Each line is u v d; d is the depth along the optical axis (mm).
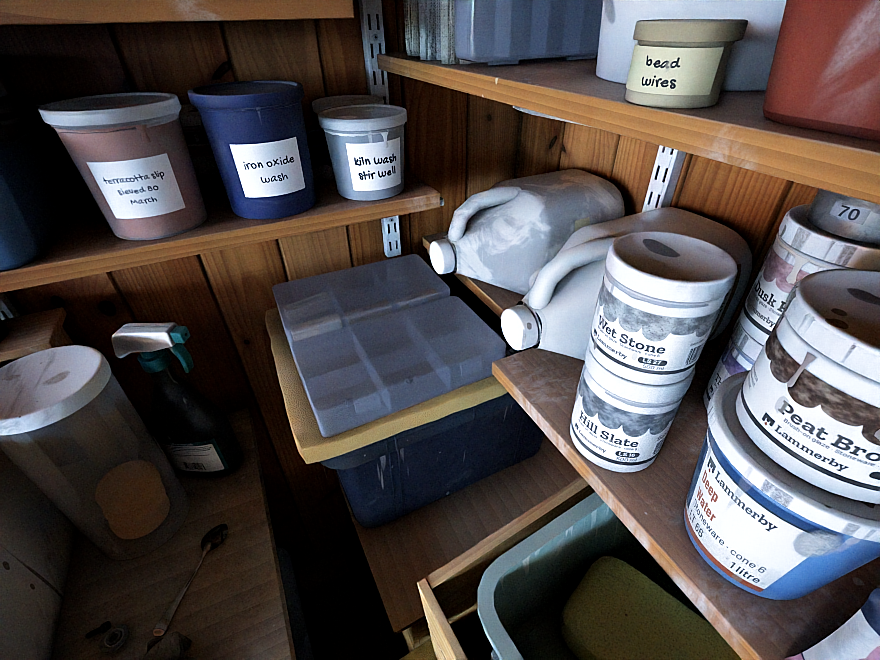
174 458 640
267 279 704
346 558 1003
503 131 754
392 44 606
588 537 440
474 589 449
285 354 590
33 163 401
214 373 751
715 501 289
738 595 301
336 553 1200
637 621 401
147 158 372
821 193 315
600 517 435
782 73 198
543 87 320
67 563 551
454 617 459
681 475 379
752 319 369
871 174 170
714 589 304
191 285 656
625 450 363
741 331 384
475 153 752
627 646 386
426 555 628
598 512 427
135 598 529
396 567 615
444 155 728
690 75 232
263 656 480
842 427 212
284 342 612
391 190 489
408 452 574
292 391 532
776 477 242
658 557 333
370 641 882
